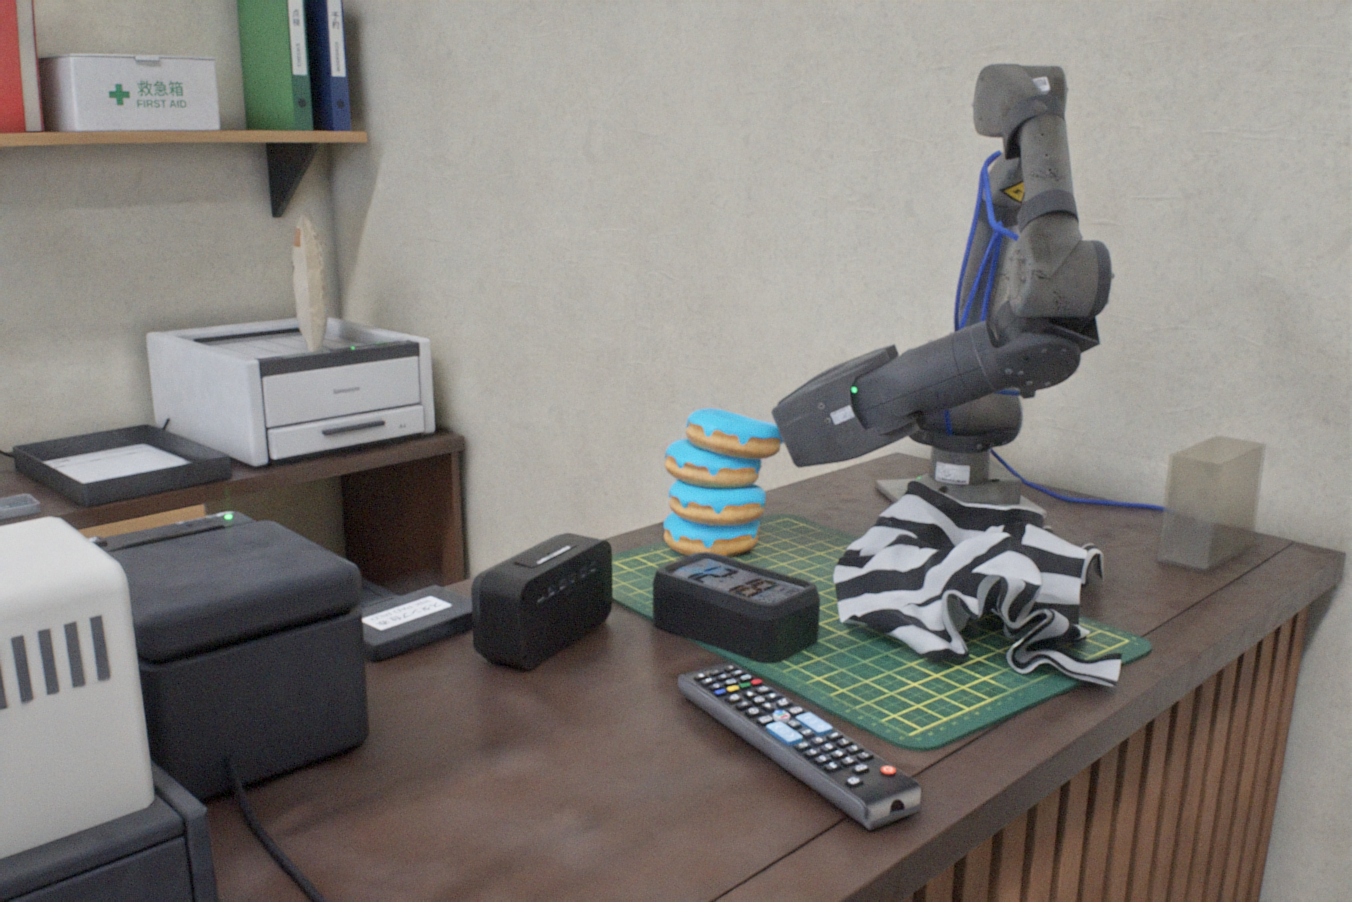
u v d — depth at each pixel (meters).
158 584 0.756
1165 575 1.168
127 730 0.556
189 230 2.343
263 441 2.072
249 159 2.399
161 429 2.184
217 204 2.372
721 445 1.146
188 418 2.220
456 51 2.150
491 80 2.097
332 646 0.791
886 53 1.534
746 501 1.164
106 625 0.540
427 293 2.356
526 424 2.211
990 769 0.810
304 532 2.621
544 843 0.722
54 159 2.147
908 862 0.715
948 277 1.529
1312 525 1.276
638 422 1.993
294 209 2.485
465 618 1.021
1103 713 0.890
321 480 2.625
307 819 0.746
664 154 1.839
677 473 1.172
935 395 1.094
